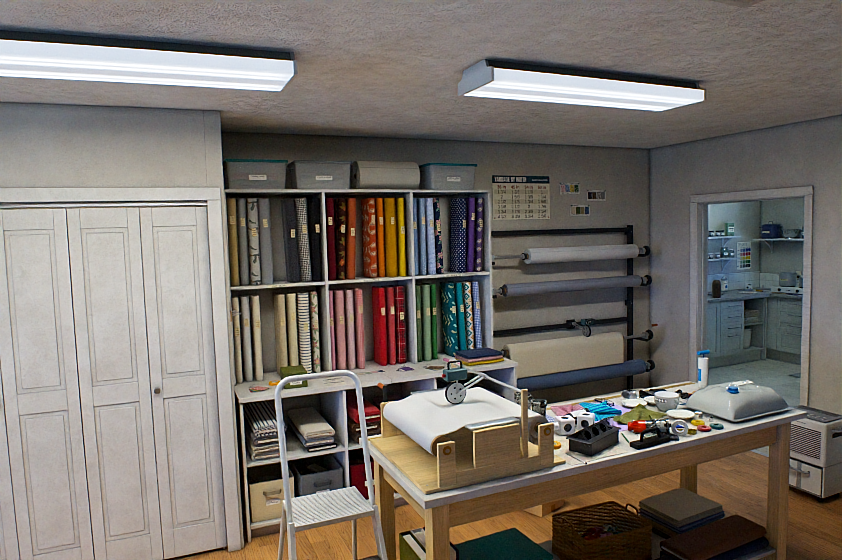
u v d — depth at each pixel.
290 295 4.026
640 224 5.553
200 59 2.156
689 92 2.916
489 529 3.714
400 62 2.522
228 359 3.450
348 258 4.166
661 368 5.566
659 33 2.213
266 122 3.760
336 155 4.361
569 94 2.770
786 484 3.008
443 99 3.258
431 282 4.684
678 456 2.723
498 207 4.929
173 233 3.326
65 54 1.983
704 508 3.181
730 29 2.176
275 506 3.714
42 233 3.072
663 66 2.678
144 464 3.333
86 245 3.159
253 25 2.018
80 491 3.207
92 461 3.223
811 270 4.195
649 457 2.650
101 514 3.256
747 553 2.964
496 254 4.949
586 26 2.123
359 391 2.437
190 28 2.022
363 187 4.198
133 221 3.239
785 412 2.967
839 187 3.990
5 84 2.620
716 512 3.203
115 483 3.278
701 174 5.029
